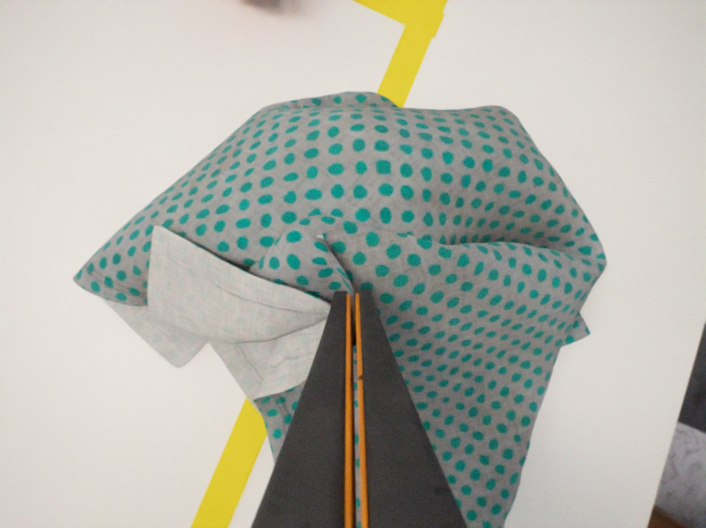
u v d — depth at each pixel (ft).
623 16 0.824
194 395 0.672
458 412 0.674
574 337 0.718
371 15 0.769
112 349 0.666
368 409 0.305
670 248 0.785
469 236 0.586
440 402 0.663
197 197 0.557
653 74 0.818
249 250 0.503
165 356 0.669
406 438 0.283
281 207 0.500
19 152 0.681
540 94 0.789
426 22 0.778
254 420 0.677
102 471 0.647
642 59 0.819
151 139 0.705
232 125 0.722
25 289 0.661
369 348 0.355
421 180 0.509
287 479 0.262
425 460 0.269
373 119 0.528
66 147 0.689
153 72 0.716
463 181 0.537
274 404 0.657
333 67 0.751
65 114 0.694
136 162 0.699
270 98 0.733
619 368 0.751
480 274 0.512
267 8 0.749
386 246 0.464
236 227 0.508
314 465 0.269
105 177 0.691
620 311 0.762
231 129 0.721
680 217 0.794
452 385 0.651
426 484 0.256
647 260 0.778
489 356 0.638
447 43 0.779
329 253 0.439
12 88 0.689
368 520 0.247
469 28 0.787
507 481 0.669
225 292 0.493
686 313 0.776
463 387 0.660
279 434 0.672
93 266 0.594
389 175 0.494
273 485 0.260
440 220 0.525
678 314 0.774
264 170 0.529
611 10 0.823
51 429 0.645
